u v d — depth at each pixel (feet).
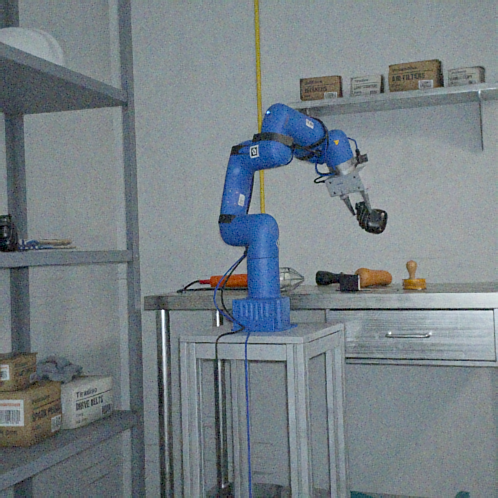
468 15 8.099
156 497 9.220
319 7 8.590
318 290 7.363
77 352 8.465
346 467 6.643
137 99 9.293
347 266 8.493
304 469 5.745
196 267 9.057
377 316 6.696
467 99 7.916
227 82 8.931
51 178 8.101
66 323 8.277
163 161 9.188
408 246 8.287
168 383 7.404
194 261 9.065
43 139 7.992
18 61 5.477
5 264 5.248
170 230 9.161
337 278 8.170
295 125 6.579
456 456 8.144
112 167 9.332
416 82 7.792
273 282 6.333
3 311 7.286
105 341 9.039
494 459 8.029
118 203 9.377
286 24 8.709
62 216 8.269
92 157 8.899
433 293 6.530
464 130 8.108
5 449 5.850
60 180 8.258
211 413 9.001
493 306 6.381
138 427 6.959
